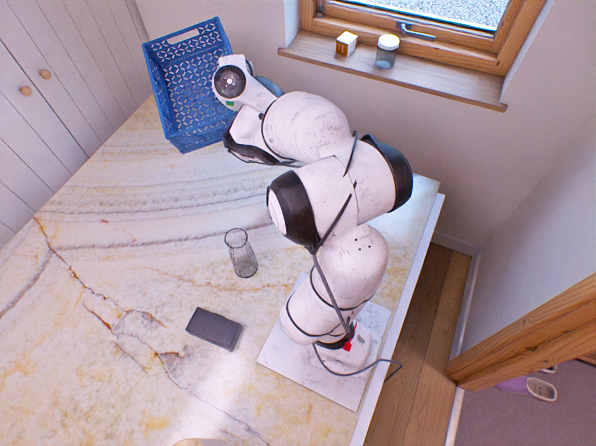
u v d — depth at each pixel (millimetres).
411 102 1421
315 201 500
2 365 1100
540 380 1647
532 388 1669
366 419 1004
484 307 1572
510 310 1294
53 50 1330
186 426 1005
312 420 1004
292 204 496
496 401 1658
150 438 993
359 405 1019
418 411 1647
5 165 1312
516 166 1456
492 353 1310
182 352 1104
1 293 1217
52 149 1460
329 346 962
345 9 1431
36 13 1235
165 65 1265
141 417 1019
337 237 540
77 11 1363
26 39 1234
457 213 1817
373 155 534
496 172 1520
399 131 1558
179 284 1215
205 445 751
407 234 1287
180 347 1112
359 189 511
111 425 1011
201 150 1511
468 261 2007
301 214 498
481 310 1596
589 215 1004
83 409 1033
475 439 1586
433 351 1775
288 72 1550
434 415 1637
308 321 731
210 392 1046
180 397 1042
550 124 1263
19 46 1221
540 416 1624
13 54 1213
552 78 1144
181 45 1203
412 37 1391
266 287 1202
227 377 1065
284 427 997
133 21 1613
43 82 1336
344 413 1010
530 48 1102
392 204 546
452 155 1544
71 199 1403
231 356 1095
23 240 1317
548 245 1184
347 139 553
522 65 1149
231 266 1243
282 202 502
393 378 1719
